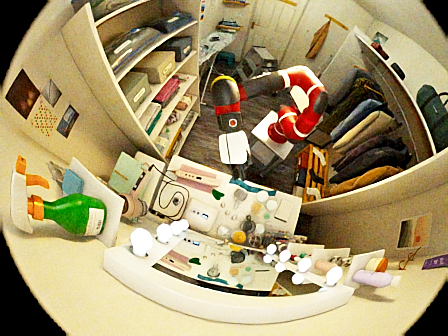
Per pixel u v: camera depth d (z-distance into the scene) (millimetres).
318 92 519
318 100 534
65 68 184
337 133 1090
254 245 813
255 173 1860
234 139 493
